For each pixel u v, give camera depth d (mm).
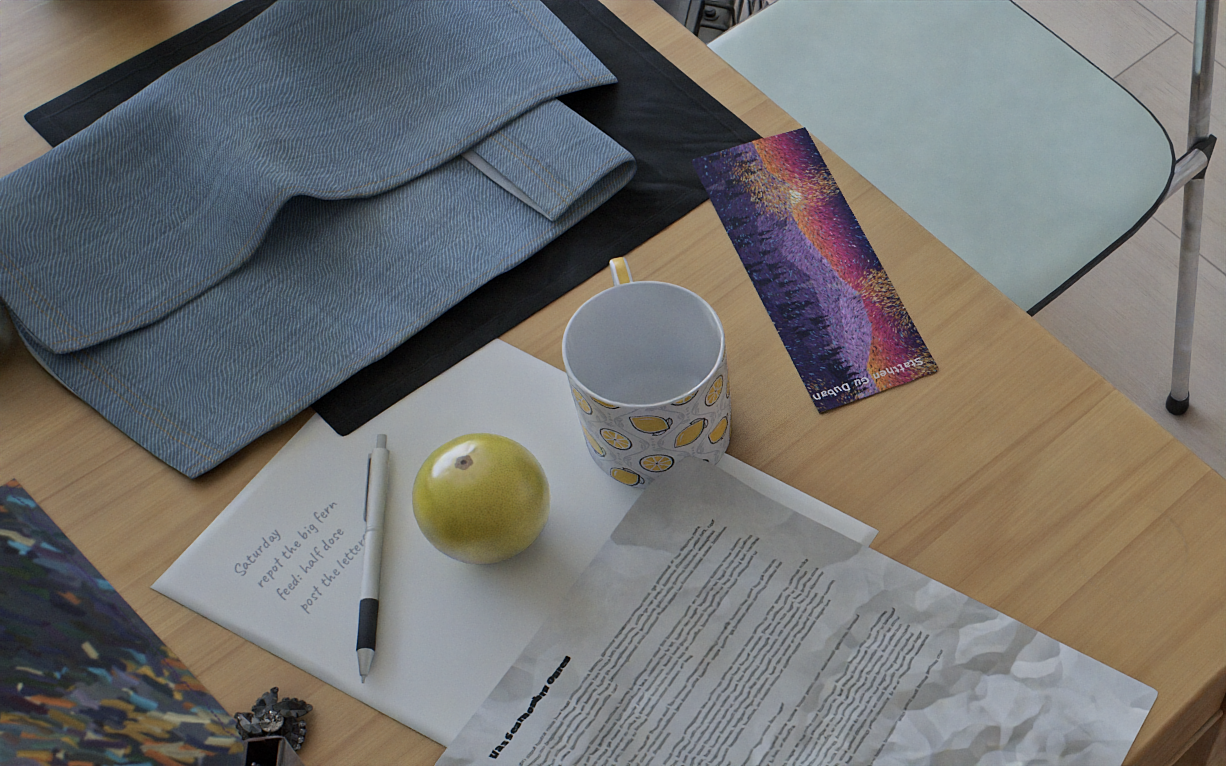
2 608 878
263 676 879
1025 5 2227
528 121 1061
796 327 1030
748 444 986
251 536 917
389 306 993
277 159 1006
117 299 968
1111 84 1532
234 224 996
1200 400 1951
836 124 1486
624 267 942
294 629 894
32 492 913
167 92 1020
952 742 910
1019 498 991
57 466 922
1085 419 1025
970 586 959
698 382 994
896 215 1083
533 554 933
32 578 889
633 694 899
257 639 888
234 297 985
